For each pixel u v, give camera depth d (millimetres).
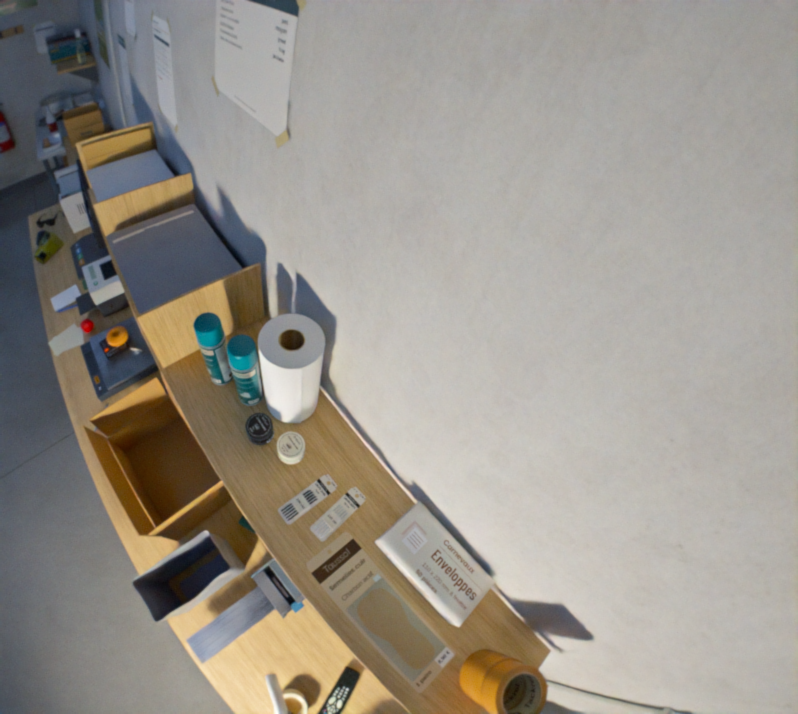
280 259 663
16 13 1344
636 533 332
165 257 746
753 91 119
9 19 1332
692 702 361
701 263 191
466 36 221
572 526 407
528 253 289
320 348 587
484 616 620
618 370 275
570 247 258
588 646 514
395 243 406
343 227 464
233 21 402
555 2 166
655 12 132
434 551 628
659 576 329
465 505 586
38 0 1413
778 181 133
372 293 489
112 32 1009
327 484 686
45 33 1694
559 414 346
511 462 440
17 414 1651
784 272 151
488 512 542
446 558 627
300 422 734
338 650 973
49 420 1726
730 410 212
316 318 664
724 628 278
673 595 323
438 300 400
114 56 1091
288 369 551
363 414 715
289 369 551
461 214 319
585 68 181
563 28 174
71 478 1621
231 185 683
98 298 1231
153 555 954
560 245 264
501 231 298
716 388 216
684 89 147
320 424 750
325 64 335
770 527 210
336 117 368
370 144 354
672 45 137
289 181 507
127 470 979
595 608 448
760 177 140
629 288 238
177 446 1168
